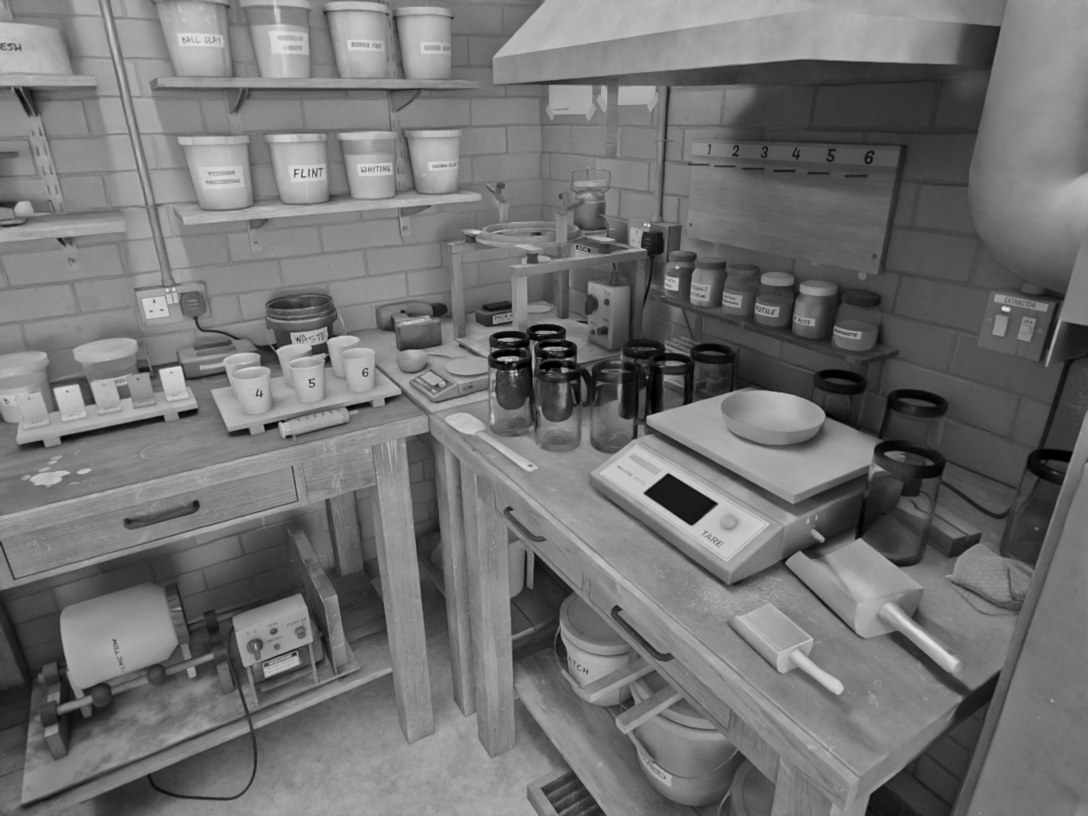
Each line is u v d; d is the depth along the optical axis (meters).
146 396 1.385
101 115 1.459
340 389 1.437
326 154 1.566
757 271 1.364
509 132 1.954
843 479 0.913
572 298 2.054
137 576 1.819
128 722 1.514
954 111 1.038
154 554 1.824
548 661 1.698
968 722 1.237
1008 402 1.062
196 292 1.612
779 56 0.659
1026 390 1.036
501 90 1.901
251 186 1.524
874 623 0.773
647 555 0.929
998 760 0.653
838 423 1.058
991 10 0.791
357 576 2.021
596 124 1.779
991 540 0.951
